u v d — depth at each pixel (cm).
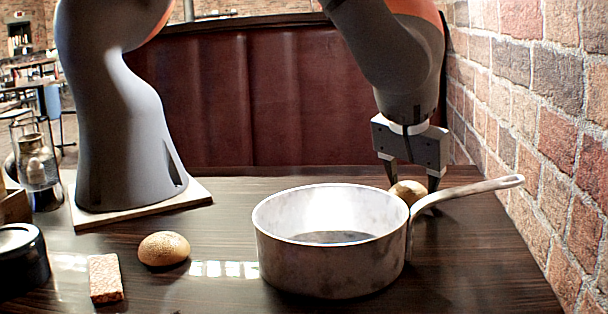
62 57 81.9
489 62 84.6
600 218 39.7
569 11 43.9
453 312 51.3
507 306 50.5
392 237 56.1
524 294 52.1
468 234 69.4
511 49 69.2
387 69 61.8
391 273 58.0
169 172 94.5
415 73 61.2
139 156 87.9
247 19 146.1
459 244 66.7
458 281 57.4
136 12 82.4
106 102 84.1
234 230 78.8
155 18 85.4
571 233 47.6
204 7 1378.8
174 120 154.7
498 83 79.4
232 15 1370.9
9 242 63.9
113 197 87.0
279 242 56.8
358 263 54.9
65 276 66.9
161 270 67.5
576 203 46.3
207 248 73.3
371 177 97.8
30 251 62.4
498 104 80.5
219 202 91.3
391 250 56.7
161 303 59.2
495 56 79.7
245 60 147.3
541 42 54.9
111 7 78.8
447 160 74.9
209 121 152.6
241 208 87.6
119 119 85.6
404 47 59.3
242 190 96.6
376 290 57.2
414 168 101.0
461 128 117.8
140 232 80.7
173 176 95.1
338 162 146.2
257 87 146.7
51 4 1469.4
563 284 49.0
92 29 78.3
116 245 76.3
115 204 87.0
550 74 52.9
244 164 153.0
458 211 77.8
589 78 41.1
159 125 91.5
